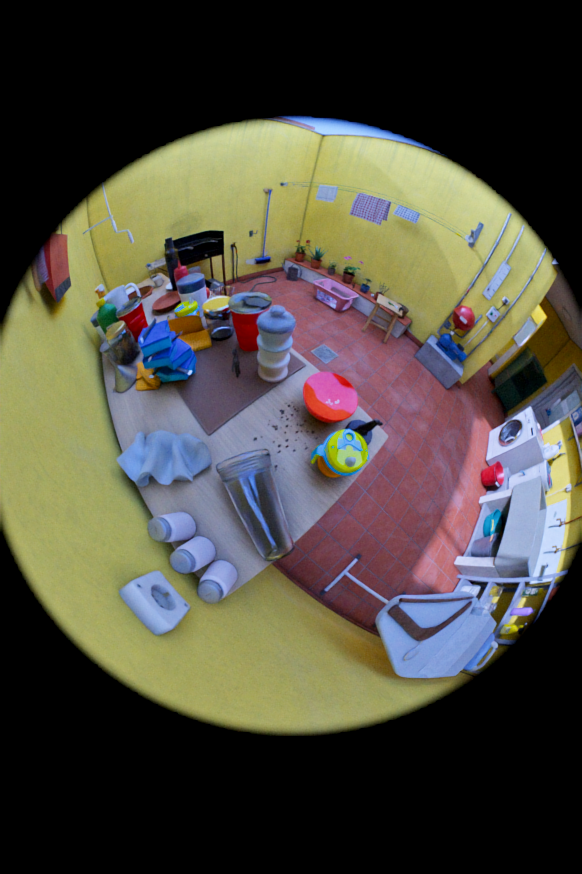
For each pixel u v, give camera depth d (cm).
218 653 10.8
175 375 37.5
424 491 128.3
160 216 66.0
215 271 183.4
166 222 78.2
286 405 43.6
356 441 31.6
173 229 92.3
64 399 16.7
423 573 97.8
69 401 18.4
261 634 22.4
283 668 13.3
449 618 19.7
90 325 38.6
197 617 16.2
